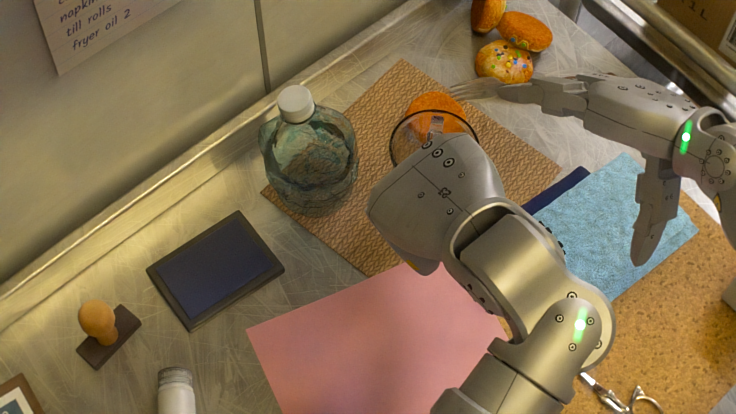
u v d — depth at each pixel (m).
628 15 1.154
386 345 0.893
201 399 0.865
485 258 0.557
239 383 0.873
